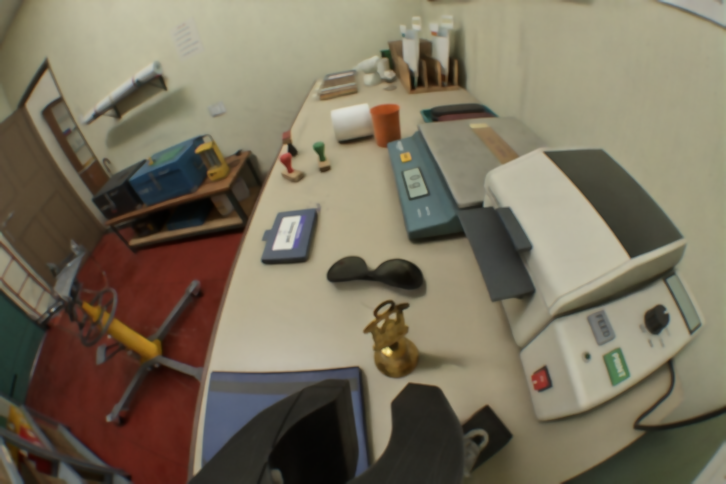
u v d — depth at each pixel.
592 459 0.133
